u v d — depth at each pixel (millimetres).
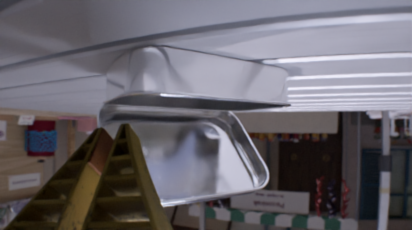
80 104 398
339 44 104
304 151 5320
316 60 132
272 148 5450
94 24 88
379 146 4680
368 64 133
